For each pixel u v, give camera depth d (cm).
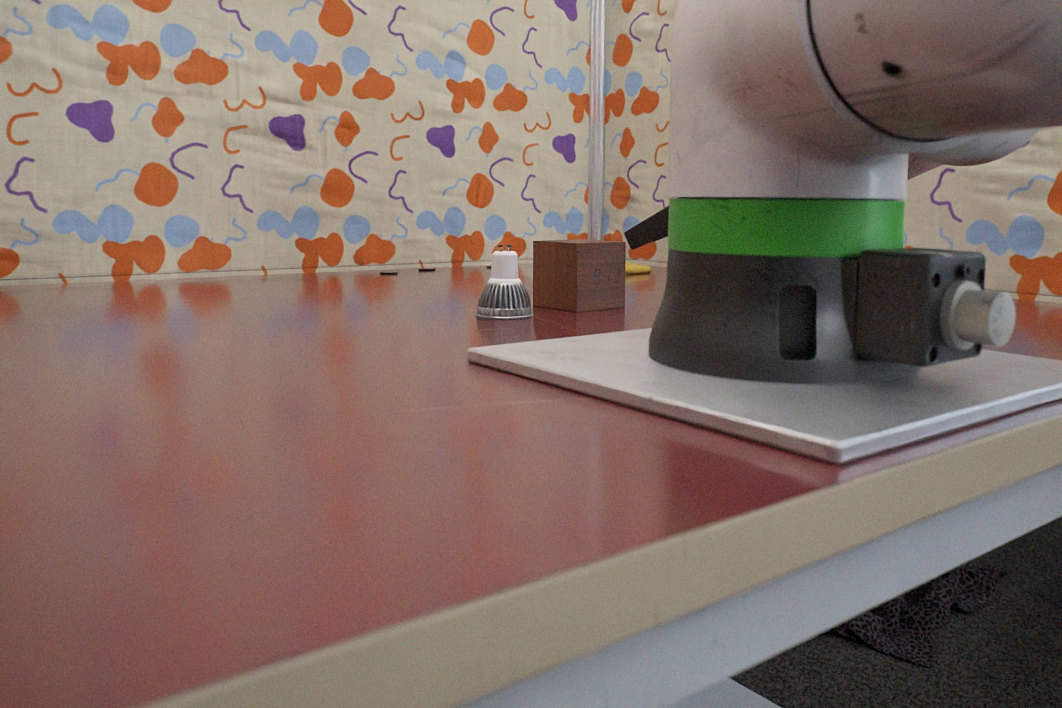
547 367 48.9
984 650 184.4
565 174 146.9
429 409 42.5
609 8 147.0
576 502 29.6
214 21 110.8
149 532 26.5
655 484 31.6
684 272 49.6
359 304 84.7
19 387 46.4
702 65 47.4
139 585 22.9
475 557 24.9
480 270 127.5
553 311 80.9
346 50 121.8
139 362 53.8
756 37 42.1
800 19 38.7
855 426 36.6
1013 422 41.2
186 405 42.8
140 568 24.0
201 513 28.2
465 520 27.8
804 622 32.8
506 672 23.1
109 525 27.1
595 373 47.3
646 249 142.1
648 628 26.3
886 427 36.5
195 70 109.7
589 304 81.4
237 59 112.8
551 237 145.9
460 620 22.1
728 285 47.1
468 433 38.2
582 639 24.6
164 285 100.9
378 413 41.6
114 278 105.5
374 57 124.4
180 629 20.6
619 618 25.5
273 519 27.7
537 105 142.5
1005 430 40.0
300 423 39.6
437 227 132.5
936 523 38.4
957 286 43.1
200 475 32.0
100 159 103.8
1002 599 208.4
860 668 176.7
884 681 172.0
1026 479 43.6
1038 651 184.2
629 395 43.3
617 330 69.3
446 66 131.7
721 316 47.1
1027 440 41.2
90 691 18.0
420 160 130.0
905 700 165.5
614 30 146.3
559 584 24.0
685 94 49.1
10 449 35.1
